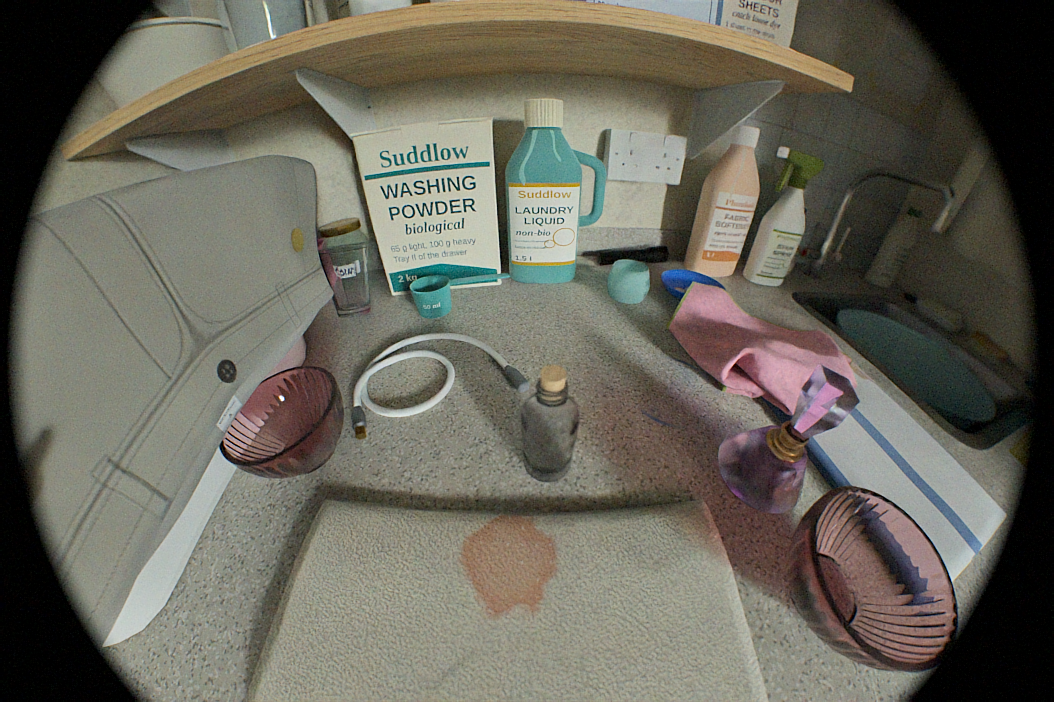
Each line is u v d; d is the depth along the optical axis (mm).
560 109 335
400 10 174
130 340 101
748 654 111
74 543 60
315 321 418
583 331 376
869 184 474
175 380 128
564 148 360
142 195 104
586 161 386
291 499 200
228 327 172
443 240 424
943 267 426
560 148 357
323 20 290
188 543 148
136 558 85
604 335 368
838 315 444
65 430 66
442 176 366
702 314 389
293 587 142
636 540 173
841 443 213
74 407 71
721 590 140
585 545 174
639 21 190
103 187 220
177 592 129
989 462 164
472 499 209
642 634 129
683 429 252
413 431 258
